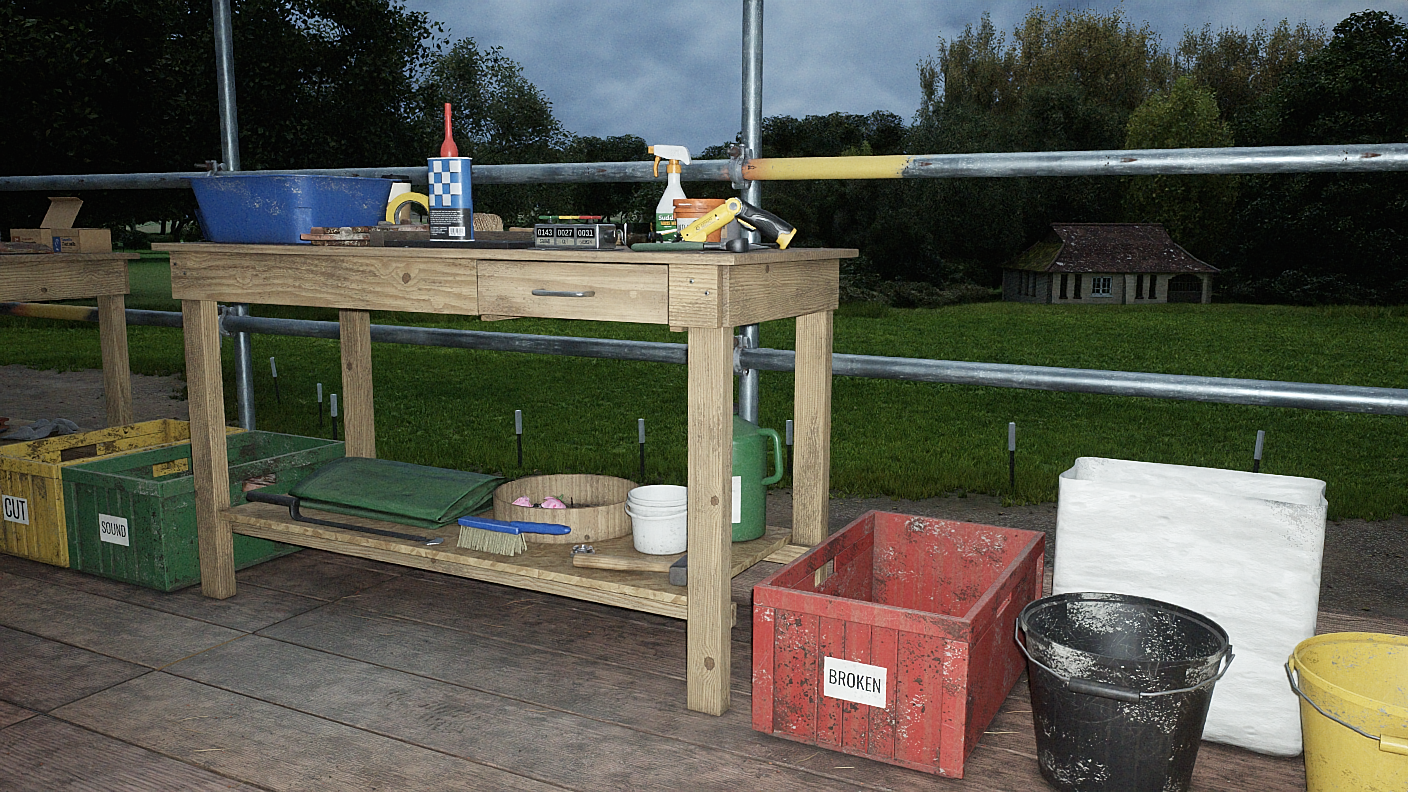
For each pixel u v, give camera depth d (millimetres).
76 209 3596
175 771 1837
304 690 2158
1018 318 49533
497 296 2126
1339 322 48664
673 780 1818
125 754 1894
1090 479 2216
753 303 2013
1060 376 2235
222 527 2655
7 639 2412
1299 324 47301
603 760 1885
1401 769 1512
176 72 44321
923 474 15136
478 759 1886
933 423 19253
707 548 2013
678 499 2283
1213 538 1924
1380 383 25396
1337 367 29183
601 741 1954
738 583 2669
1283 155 1998
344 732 1982
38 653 2335
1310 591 1850
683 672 2258
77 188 3612
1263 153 2014
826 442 2420
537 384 23540
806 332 2384
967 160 2261
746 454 2371
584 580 2156
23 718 2030
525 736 1971
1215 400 2114
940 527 2370
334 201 2482
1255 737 1910
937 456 16582
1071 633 1939
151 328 37172
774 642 1933
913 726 1840
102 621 2523
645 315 1979
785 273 2128
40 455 3174
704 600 2032
